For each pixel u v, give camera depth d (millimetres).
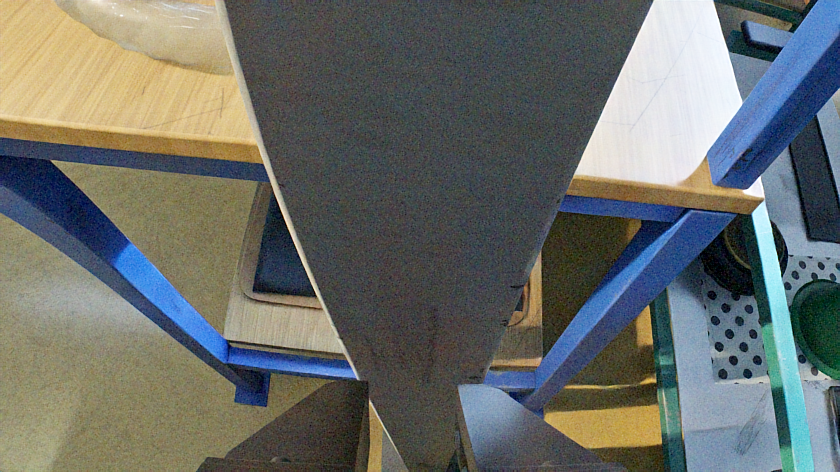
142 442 807
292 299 826
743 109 349
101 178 1011
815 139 1471
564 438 156
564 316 1226
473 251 127
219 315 979
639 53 431
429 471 767
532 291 974
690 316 1089
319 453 123
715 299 1125
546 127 90
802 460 608
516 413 170
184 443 835
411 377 231
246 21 63
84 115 265
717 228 428
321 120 83
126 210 1000
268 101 78
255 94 76
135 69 291
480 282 143
